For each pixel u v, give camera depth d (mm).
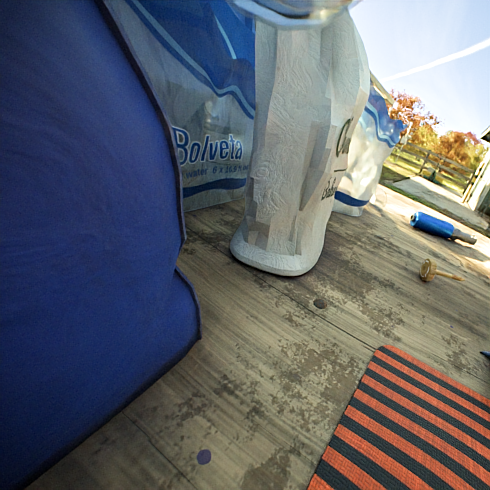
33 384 63
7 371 59
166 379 128
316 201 234
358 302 261
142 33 307
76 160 56
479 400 191
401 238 484
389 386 178
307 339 195
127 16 293
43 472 92
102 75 58
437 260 450
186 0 178
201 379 135
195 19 188
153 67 327
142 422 109
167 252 94
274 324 196
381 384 177
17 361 59
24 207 52
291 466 114
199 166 458
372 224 495
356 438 136
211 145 261
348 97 187
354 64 180
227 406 128
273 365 163
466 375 215
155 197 79
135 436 105
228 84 243
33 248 55
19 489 88
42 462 87
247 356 161
